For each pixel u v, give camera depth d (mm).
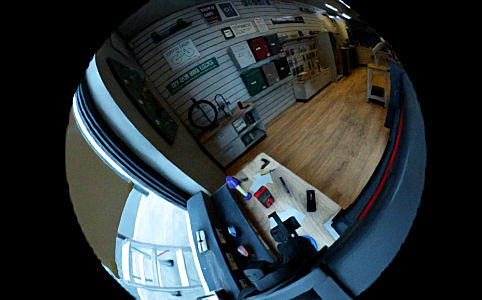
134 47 629
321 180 970
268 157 628
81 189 73
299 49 1686
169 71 1051
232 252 293
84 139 120
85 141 124
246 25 1134
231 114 1446
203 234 305
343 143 1091
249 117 1587
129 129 297
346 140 1092
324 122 1470
